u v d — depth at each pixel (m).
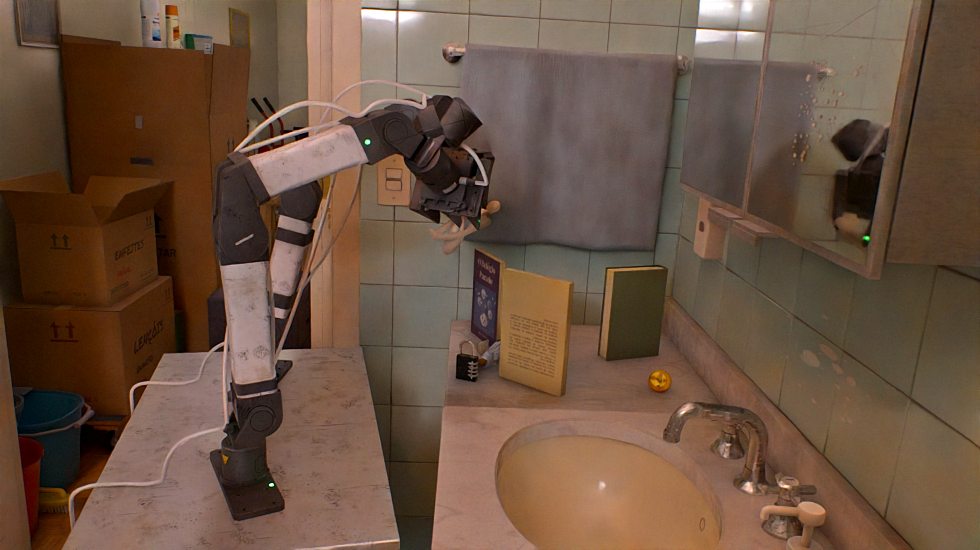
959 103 0.617
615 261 1.727
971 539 0.706
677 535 1.124
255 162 0.966
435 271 1.717
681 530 1.119
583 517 1.220
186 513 1.011
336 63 1.590
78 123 3.153
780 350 1.144
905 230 0.643
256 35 5.943
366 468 1.154
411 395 1.792
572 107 1.570
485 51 1.525
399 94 1.613
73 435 2.455
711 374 1.387
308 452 1.193
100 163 3.199
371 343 1.755
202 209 3.266
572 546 1.160
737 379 1.256
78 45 3.058
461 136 1.089
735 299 1.341
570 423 1.240
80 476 2.539
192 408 1.327
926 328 0.787
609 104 1.556
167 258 3.315
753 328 1.253
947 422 0.747
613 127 1.564
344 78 1.598
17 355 2.628
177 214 3.267
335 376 1.504
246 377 1.031
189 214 3.270
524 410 1.260
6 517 1.915
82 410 2.694
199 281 3.348
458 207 1.163
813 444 1.025
